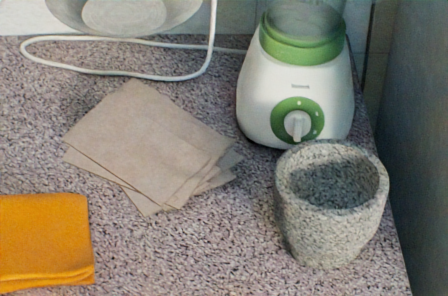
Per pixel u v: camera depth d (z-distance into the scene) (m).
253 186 1.456
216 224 1.398
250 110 1.479
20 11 1.641
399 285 1.344
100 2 1.425
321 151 1.359
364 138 1.546
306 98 1.446
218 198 1.434
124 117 1.500
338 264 1.351
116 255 1.346
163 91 1.590
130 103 1.520
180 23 1.340
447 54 1.384
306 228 1.283
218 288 1.319
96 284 1.308
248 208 1.424
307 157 1.357
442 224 1.420
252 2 1.676
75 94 1.571
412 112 1.572
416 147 1.552
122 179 1.434
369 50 1.764
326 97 1.453
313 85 1.439
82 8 1.411
